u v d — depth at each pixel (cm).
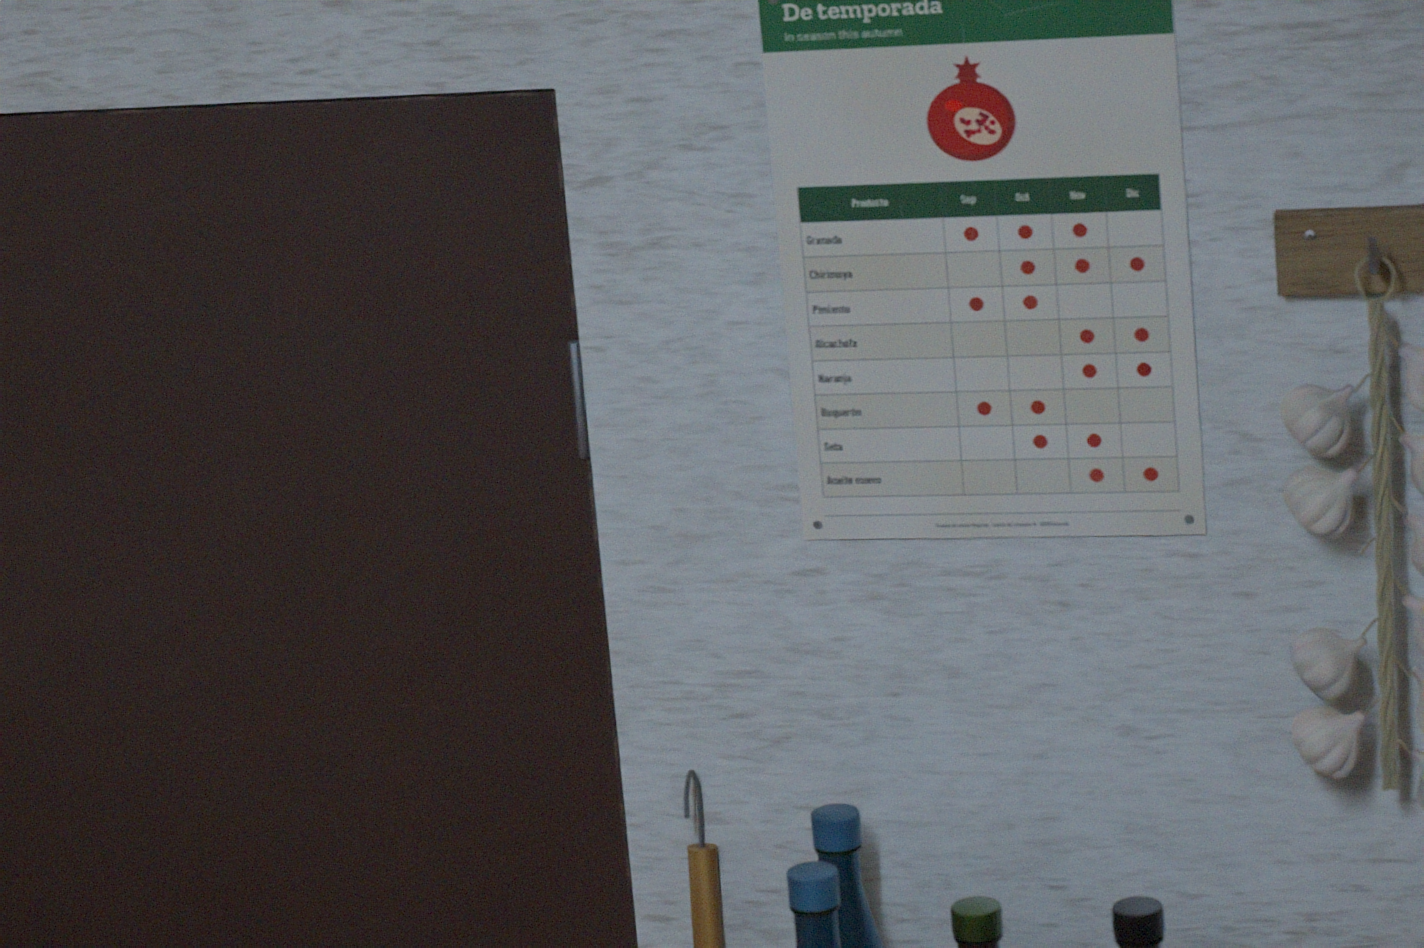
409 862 288.9
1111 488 265.7
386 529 283.6
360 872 290.3
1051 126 261.6
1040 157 262.2
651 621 278.0
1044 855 273.1
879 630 273.1
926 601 271.7
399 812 288.2
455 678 284.6
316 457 284.0
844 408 270.0
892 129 264.8
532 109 273.5
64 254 286.5
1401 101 254.7
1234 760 267.6
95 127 283.6
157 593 290.2
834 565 273.1
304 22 276.0
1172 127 259.2
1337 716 259.5
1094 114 260.5
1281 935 269.2
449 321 278.7
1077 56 260.0
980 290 265.4
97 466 289.4
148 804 294.3
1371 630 262.8
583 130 271.7
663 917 282.7
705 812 280.0
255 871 292.8
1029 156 262.4
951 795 274.2
